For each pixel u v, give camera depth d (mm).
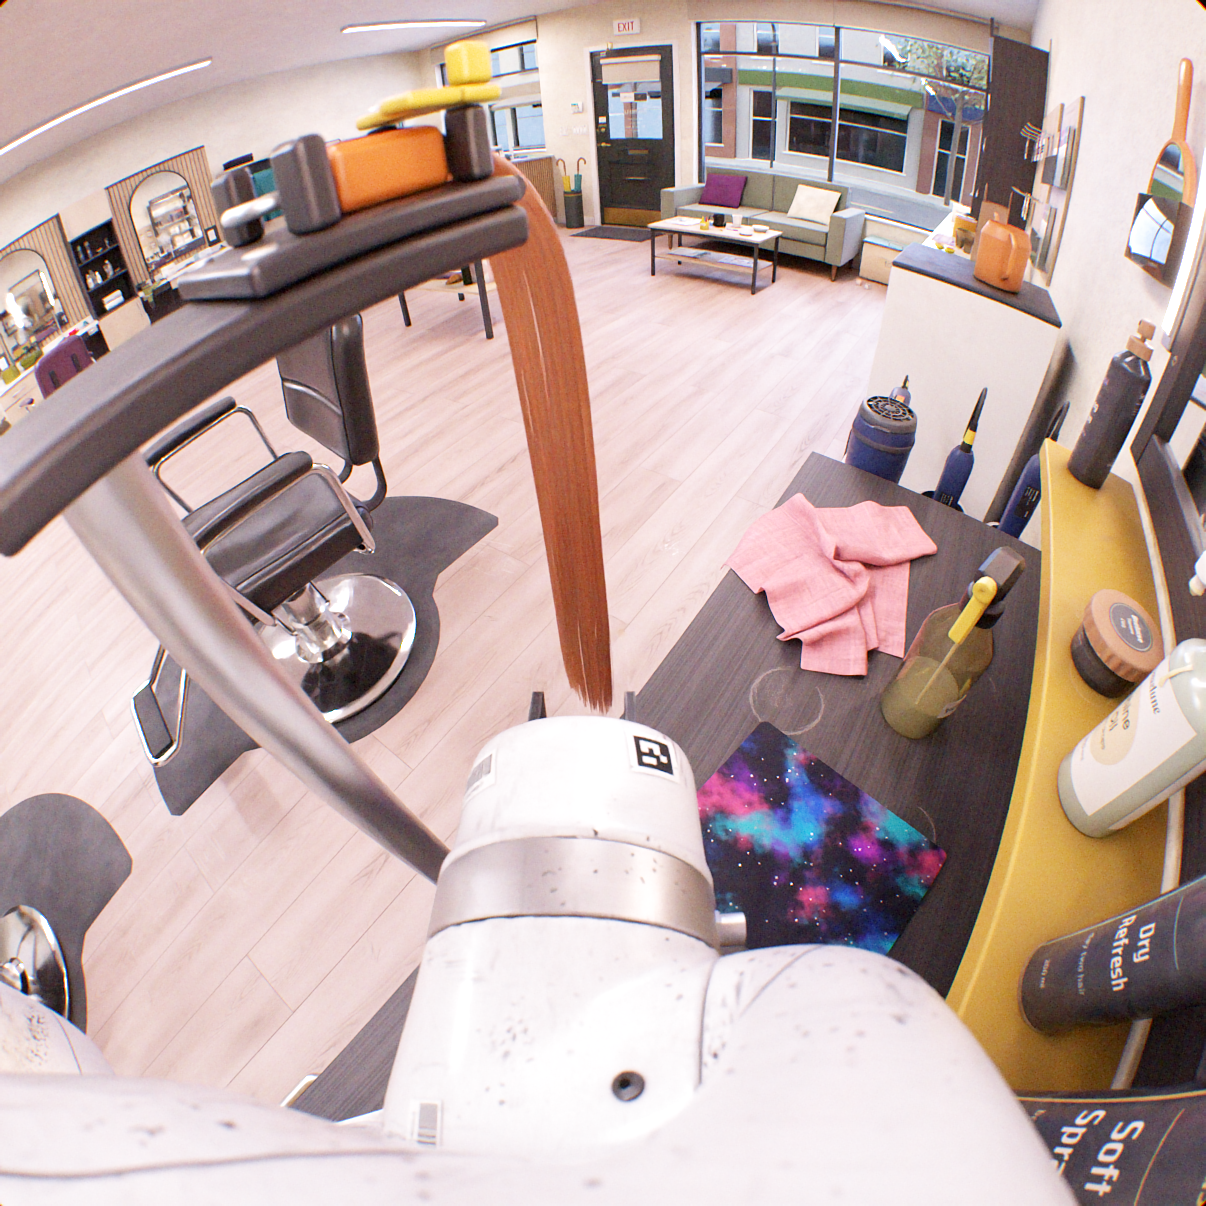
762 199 4074
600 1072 71
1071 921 178
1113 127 441
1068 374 770
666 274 3861
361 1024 904
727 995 79
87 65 1025
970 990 171
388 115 65
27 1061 63
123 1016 796
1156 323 368
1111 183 505
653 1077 67
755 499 1948
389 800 163
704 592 1668
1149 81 233
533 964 93
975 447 927
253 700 103
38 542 2240
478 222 85
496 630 1614
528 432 177
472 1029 84
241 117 3450
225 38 1837
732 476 2042
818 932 333
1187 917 86
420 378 2796
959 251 1738
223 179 64
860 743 432
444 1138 65
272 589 1084
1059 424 497
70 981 807
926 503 633
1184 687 141
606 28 3483
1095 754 198
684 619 1605
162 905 1034
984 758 407
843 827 384
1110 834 196
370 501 1372
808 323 3129
